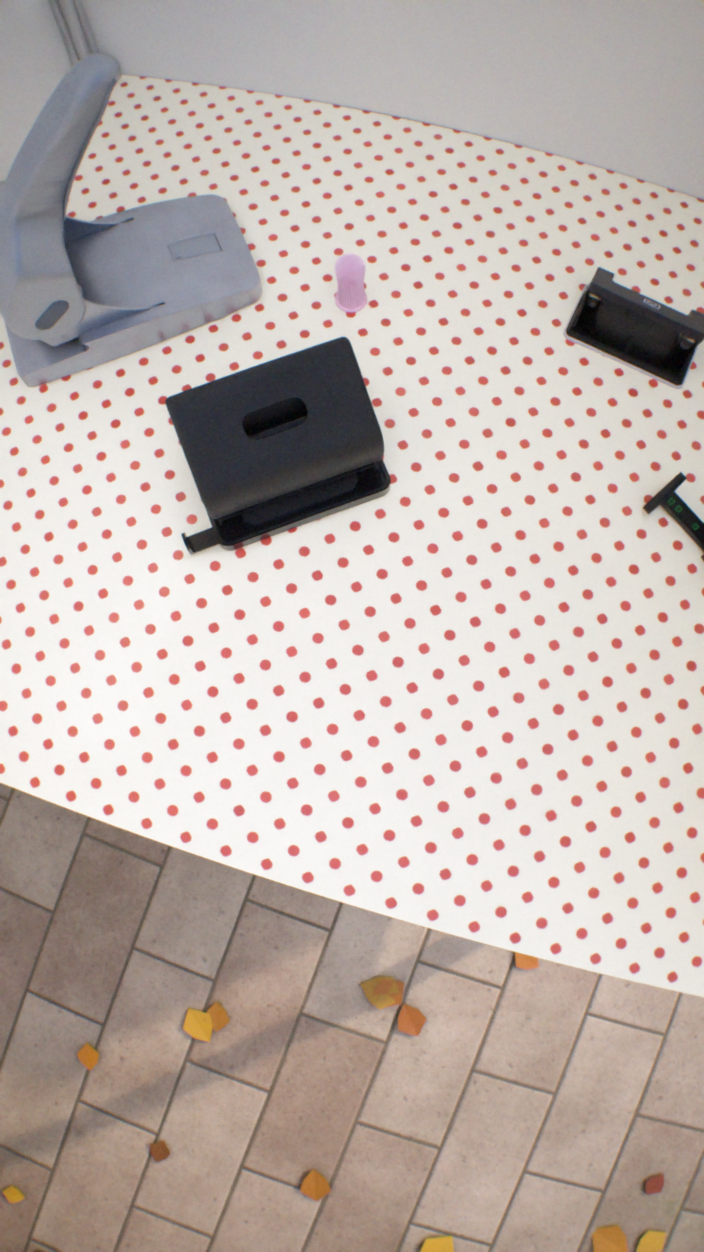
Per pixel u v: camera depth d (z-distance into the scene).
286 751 0.534
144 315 0.575
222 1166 1.190
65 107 0.415
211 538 0.555
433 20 0.546
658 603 0.555
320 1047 1.239
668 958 0.499
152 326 0.581
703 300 0.613
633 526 0.568
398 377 0.596
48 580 0.562
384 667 0.546
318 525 0.569
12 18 0.550
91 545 0.568
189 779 0.530
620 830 0.519
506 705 0.539
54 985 1.261
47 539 0.569
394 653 0.548
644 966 0.498
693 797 0.524
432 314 0.609
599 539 0.566
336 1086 1.224
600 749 0.532
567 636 0.550
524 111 0.611
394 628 0.552
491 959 1.271
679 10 0.471
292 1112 1.213
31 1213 1.163
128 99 0.671
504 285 0.615
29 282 0.493
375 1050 1.238
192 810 0.525
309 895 1.298
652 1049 1.229
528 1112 1.209
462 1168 1.187
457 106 0.628
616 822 0.521
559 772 0.529
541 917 0.507
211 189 0.641
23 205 0.465
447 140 0.653
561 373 0.596
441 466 0.579
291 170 0.645
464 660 0.547
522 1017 1.247
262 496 0.524
